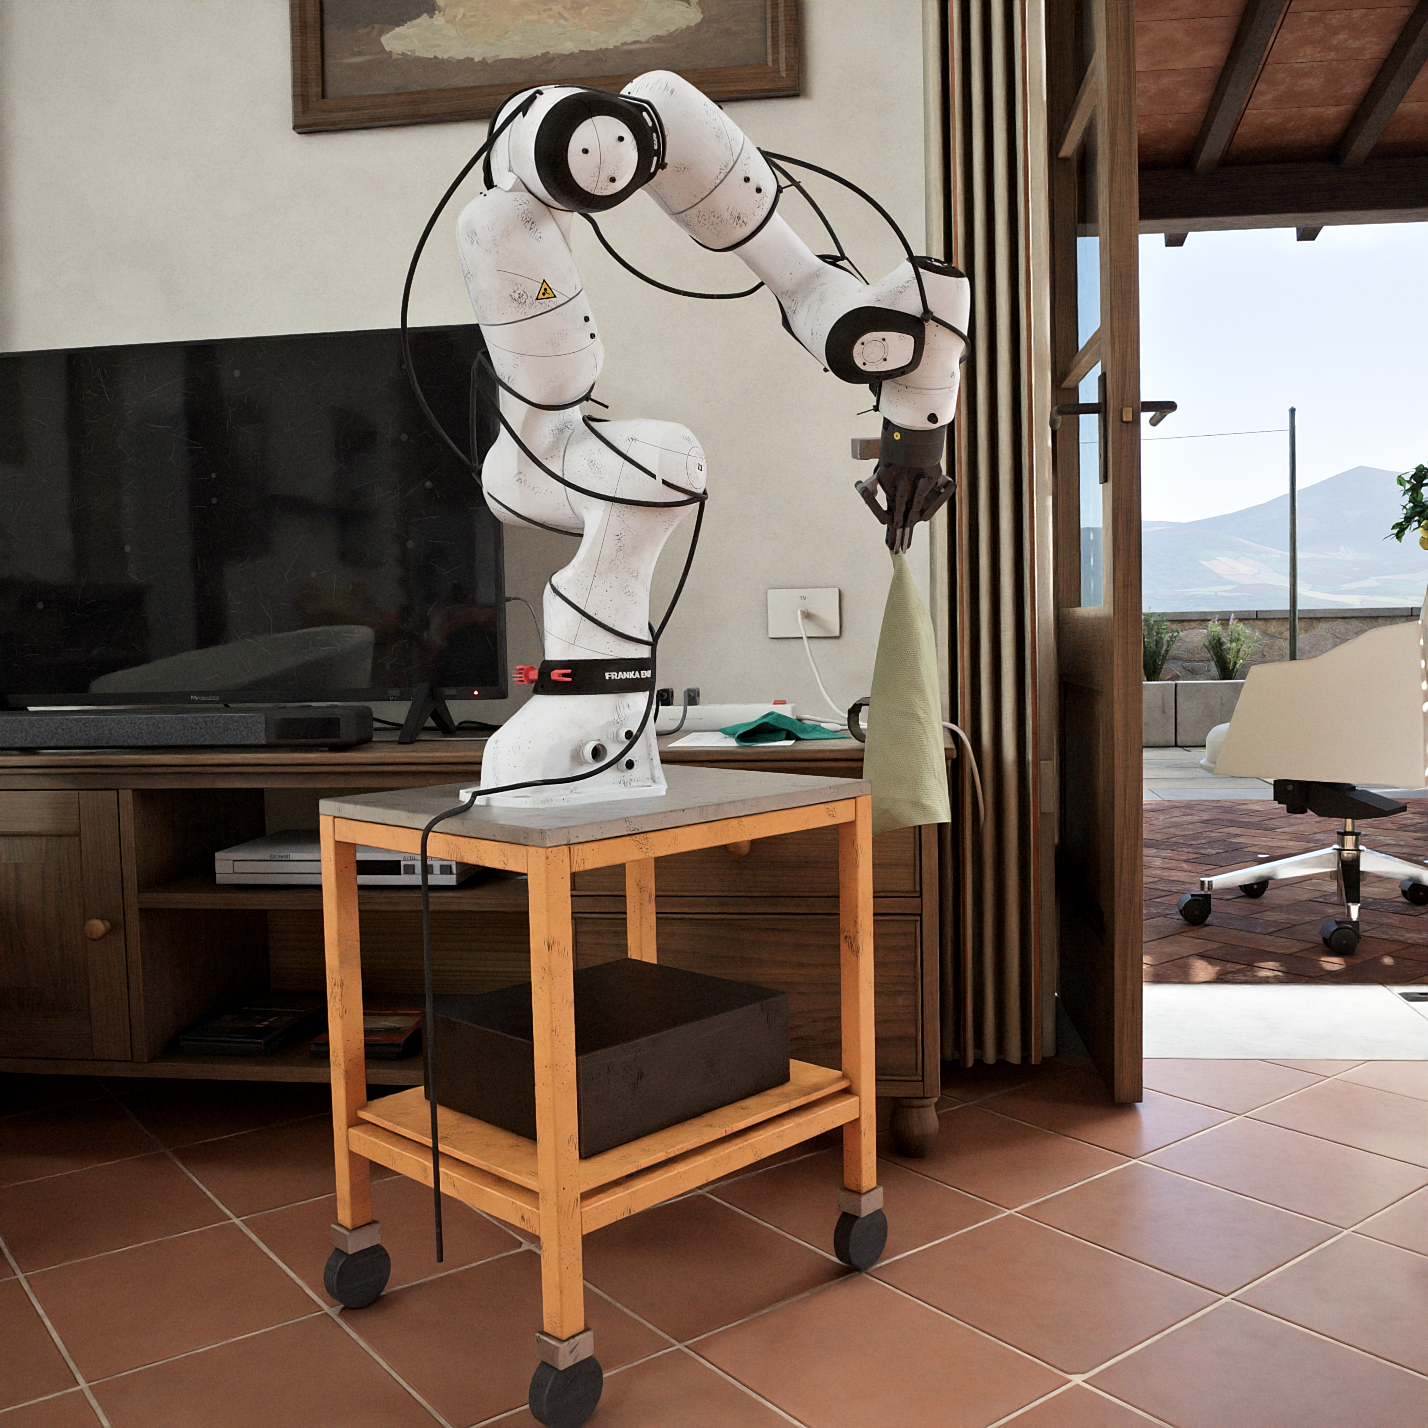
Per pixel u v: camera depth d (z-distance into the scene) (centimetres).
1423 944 301.5
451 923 235.9
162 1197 180.0
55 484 219.7
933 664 176.1
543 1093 123.5
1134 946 204.1
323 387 213.0
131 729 198.0
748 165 137.5
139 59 240.8
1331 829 466.2
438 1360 138.3
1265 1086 213.6
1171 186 543.0
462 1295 152.2
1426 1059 223.9
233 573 216.7
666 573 234.4
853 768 183.5
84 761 196.4
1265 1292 148.1
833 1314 146.2
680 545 233.8
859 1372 134.5
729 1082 147.2
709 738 202.1
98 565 219.6
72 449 219.0
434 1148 129.8
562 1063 123.2
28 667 222.3
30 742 200.2
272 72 237.8
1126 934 204.1
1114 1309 145.5
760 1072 150.7
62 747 200.2
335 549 214.3
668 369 232.2
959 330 154.2
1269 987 270.4
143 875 201.1
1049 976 230.5
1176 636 801.9
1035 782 215.0
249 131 239.0
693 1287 153.1
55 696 222.1
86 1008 202.4
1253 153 544.1
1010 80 214.9
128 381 217.0
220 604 217.3
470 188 234.6
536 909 122.6
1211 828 474.7
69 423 218.8
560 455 143.9
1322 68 485.5
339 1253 148.6
